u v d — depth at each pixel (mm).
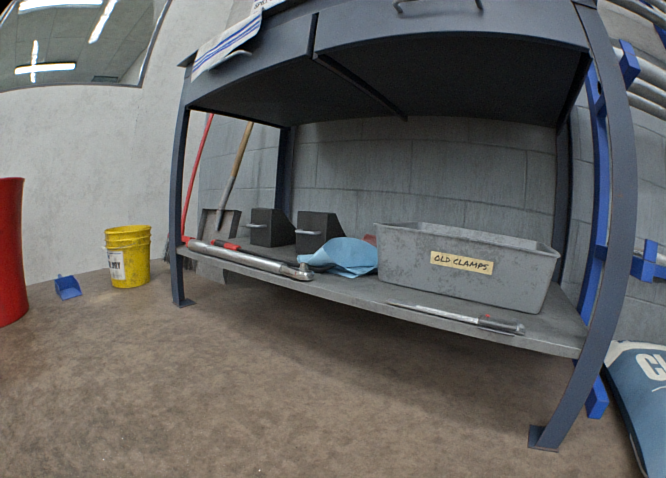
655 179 448
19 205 484
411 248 551
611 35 342
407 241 552
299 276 562
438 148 897
